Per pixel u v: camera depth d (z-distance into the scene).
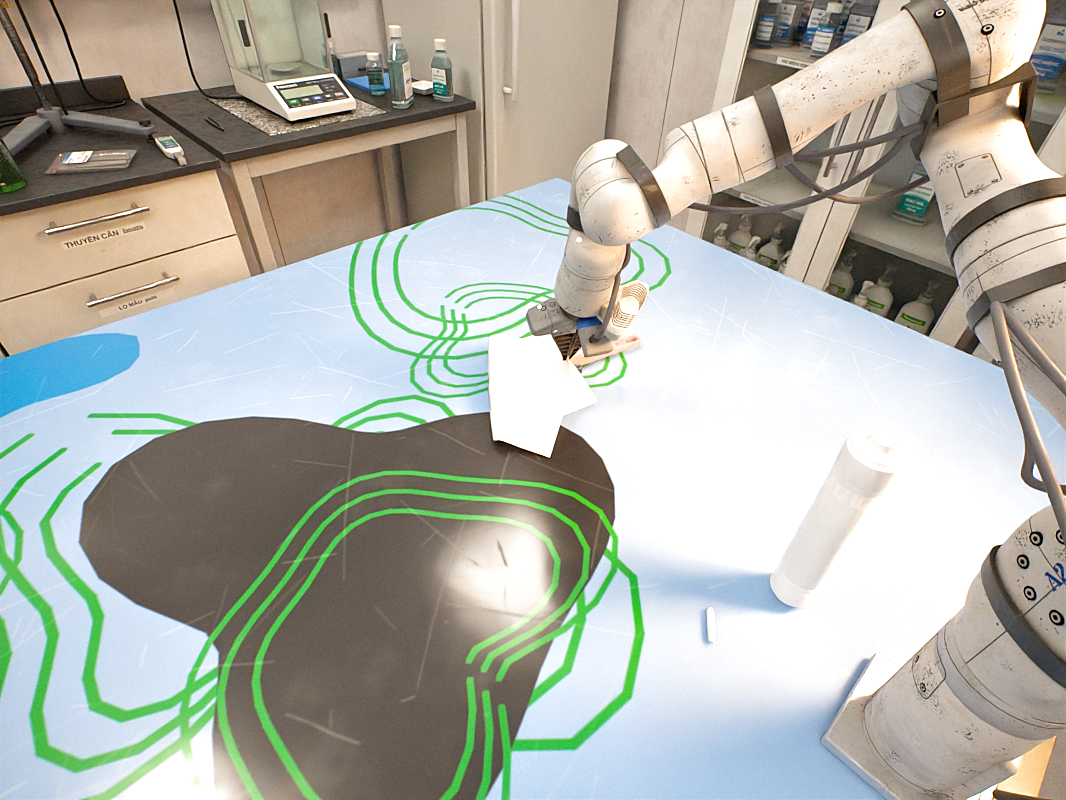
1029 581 0.371
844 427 0.887
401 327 1.030
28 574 0.645
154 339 0.971
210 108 1.675
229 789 0.504
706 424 0.878
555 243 1.297
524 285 1.156
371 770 0.519
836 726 0.550
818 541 0.569
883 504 0.776
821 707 0.577
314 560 0.674
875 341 1.065
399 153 2.442
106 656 0.583
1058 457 0.859
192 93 1.776
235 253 1.561
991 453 0.859
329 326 1.022
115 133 1.488
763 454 0.836
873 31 0.481
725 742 0.550
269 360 0.944
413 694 0.569
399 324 1.036
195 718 0.544
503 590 0.657
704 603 0.656
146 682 0.566
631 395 0.920
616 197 0.542
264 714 0.549
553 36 1.888
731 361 0.999
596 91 2.151
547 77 1.956
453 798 0.506
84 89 1.584
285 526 0.707
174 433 0.814
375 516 0.724
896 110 1.274
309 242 2.357
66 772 0.507
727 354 1.014
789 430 0.876
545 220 1.384
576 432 0.852
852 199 0.593
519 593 0.655
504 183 2.058
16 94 1.540
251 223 1.580
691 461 0.819
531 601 0.648
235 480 0.757
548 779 0.520
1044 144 1.129
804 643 0.626
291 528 0.706
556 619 0.634
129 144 1.436
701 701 0.576
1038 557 0.365
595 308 0.712
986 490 0.803
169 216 1.406
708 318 1.097
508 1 1.711
